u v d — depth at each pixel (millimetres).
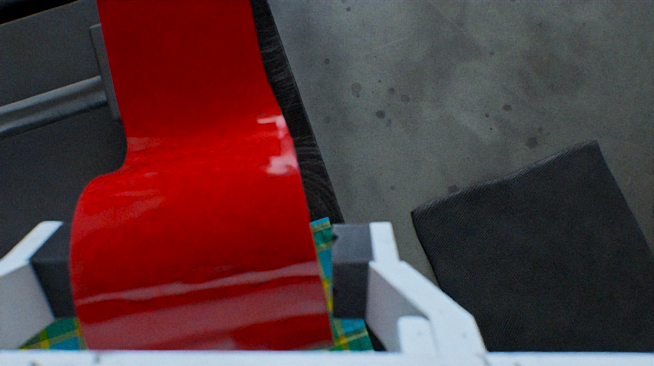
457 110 1302
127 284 88
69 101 250
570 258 1223
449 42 1338
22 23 299
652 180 1264
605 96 1307
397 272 90
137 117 142
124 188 99
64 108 250
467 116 1299
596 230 1236
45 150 283
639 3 1357
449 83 1316
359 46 1338
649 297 1205
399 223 1247
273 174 97
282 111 365
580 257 1224
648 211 1249
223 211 92
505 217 1243
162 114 142
